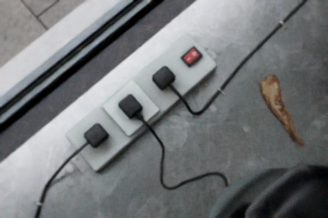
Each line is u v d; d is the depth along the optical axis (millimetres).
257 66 988
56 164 933
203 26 1006
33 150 939
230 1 1021
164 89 919
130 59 987
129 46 1512
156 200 920
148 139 948
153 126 954
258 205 581
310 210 536
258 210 574
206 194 925
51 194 920
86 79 1484
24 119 1451
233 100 970
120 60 1500
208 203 921
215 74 982
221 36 1002
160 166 931
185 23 1007
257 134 954
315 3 1023
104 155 905
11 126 1445
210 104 967
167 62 951
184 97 963
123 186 925
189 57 947
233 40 1000
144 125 920
